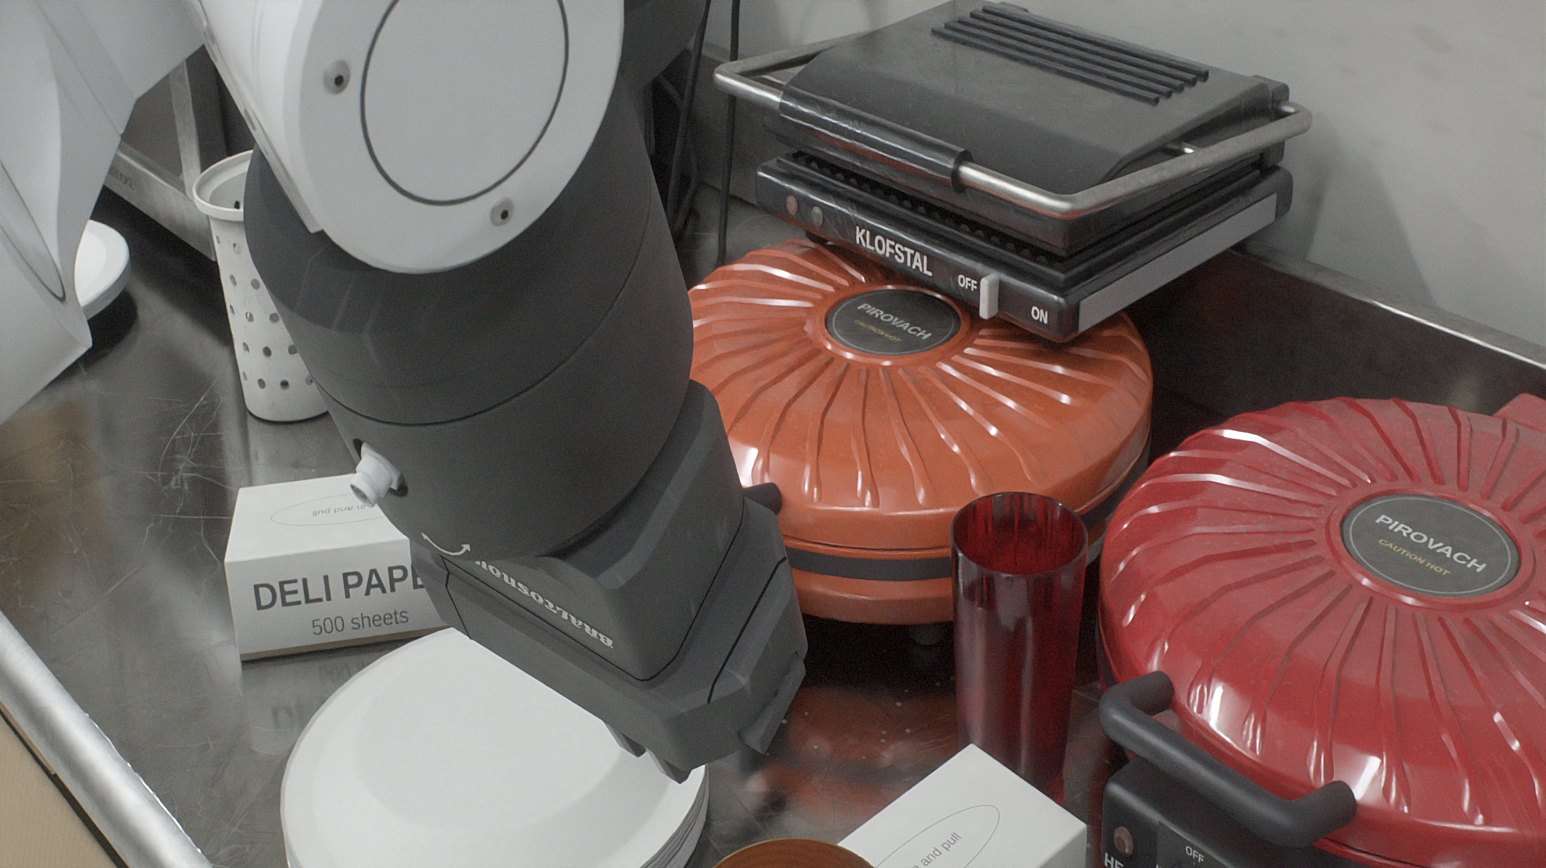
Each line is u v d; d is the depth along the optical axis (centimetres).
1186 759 77.0
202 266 150.7
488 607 46.8
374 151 29.4
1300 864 78.4
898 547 98.0
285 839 87.9
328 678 102.8
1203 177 110.0
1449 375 109.2
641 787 88.9
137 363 136.4
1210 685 82.3
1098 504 102.1
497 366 36.2
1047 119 108.8
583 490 39.4
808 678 101.0
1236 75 113.8
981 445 99.5
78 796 98.9
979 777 84.0
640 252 38.2
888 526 97.6
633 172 37.6
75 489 121.3
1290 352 117.7
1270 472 95.1
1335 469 95.2
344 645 105.0
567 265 35.9
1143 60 116.0
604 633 43.3
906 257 110.5
